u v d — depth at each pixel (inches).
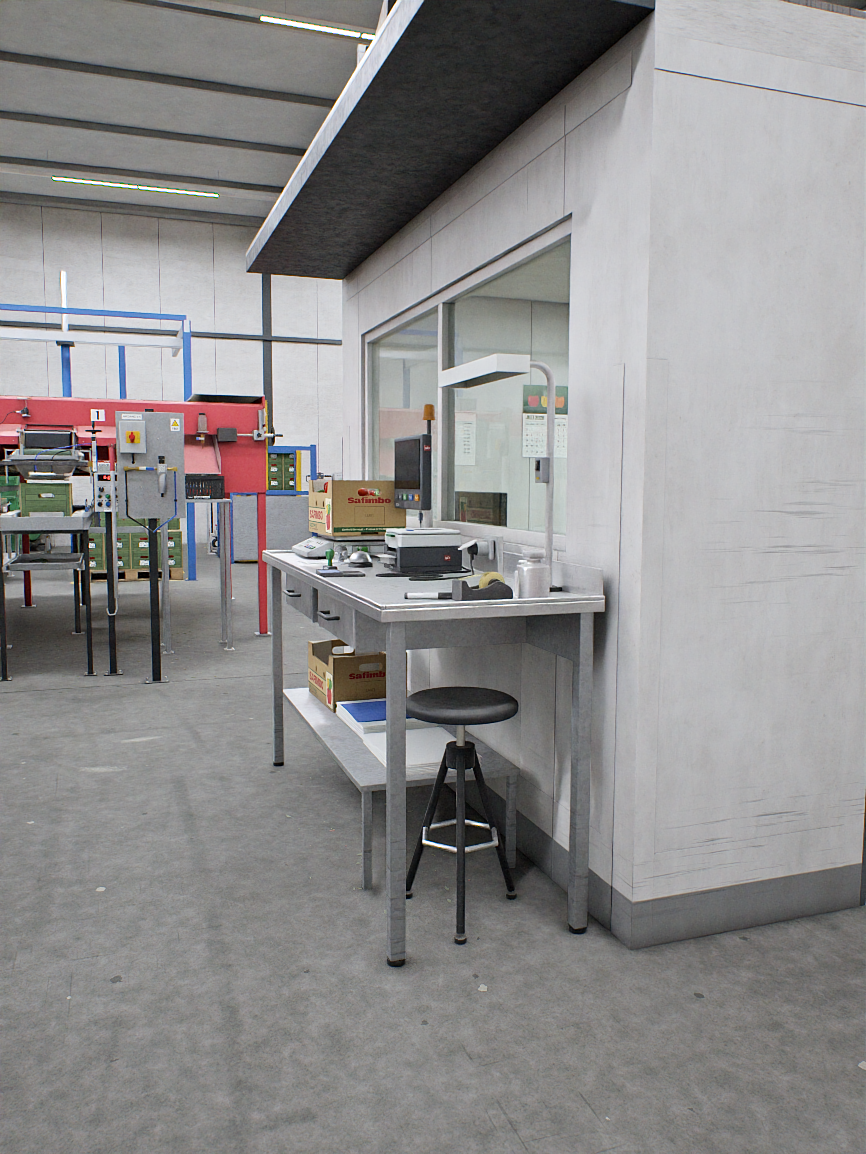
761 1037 79.04
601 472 96.42
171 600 366.02
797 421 94.40
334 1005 83.56
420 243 148.89
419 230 149.17
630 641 91.99
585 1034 79.34
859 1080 73.40
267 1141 66.30
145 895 105.54
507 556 114.92
